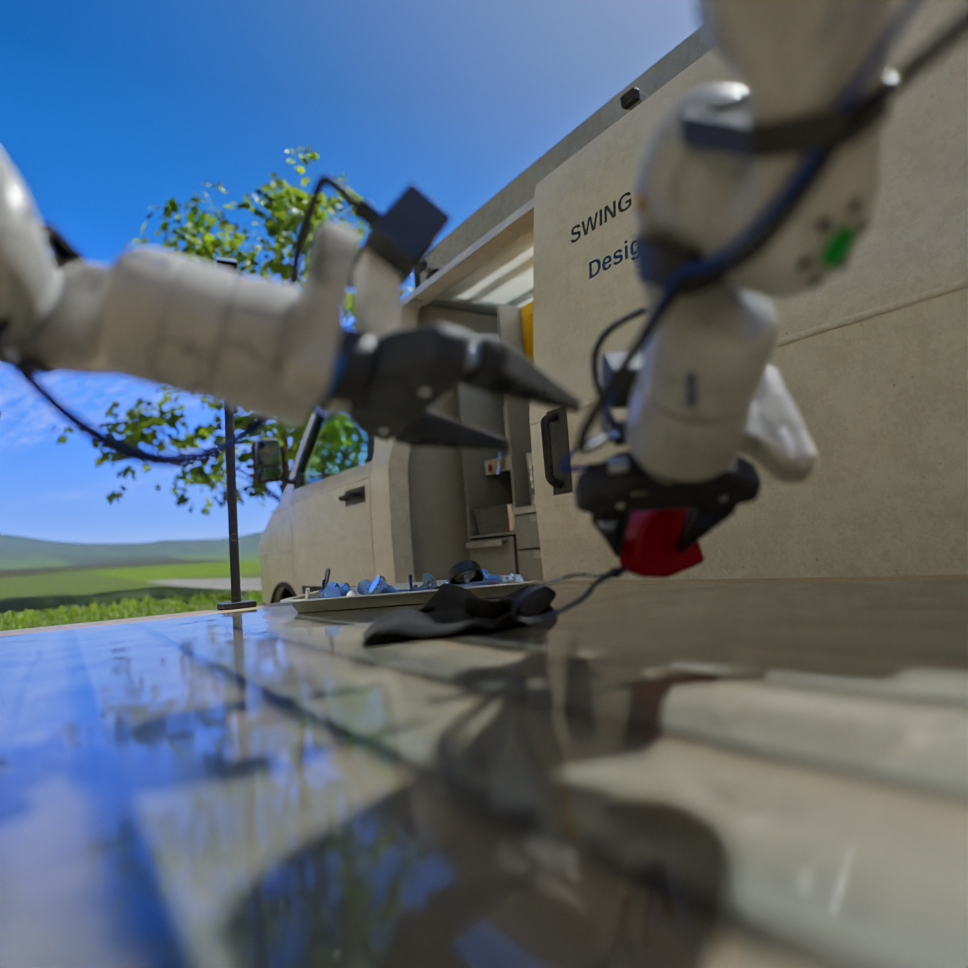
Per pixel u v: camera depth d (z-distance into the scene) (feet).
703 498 1.470
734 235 0.831
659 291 1.063
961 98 2.837
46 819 0.627
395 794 0.651
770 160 0.735
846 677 0.964
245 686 1.302
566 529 4.934
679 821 0.534
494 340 1.067
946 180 2.874
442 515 8.700
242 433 1.202
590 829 0.535
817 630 1.406
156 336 0.960
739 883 0.427
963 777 0.553
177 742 0.902
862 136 0.707
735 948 0.357
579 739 0.788
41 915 0.439
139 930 0.418
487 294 8.908
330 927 0.414
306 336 0.914
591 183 5.055
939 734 0.670
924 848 0.441
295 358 0.903
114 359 0.976
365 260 1.215
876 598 1.842
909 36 3.058
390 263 1.217
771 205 0.755
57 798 0.689
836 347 3.231
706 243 0.891
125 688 1.361
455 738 0.835
